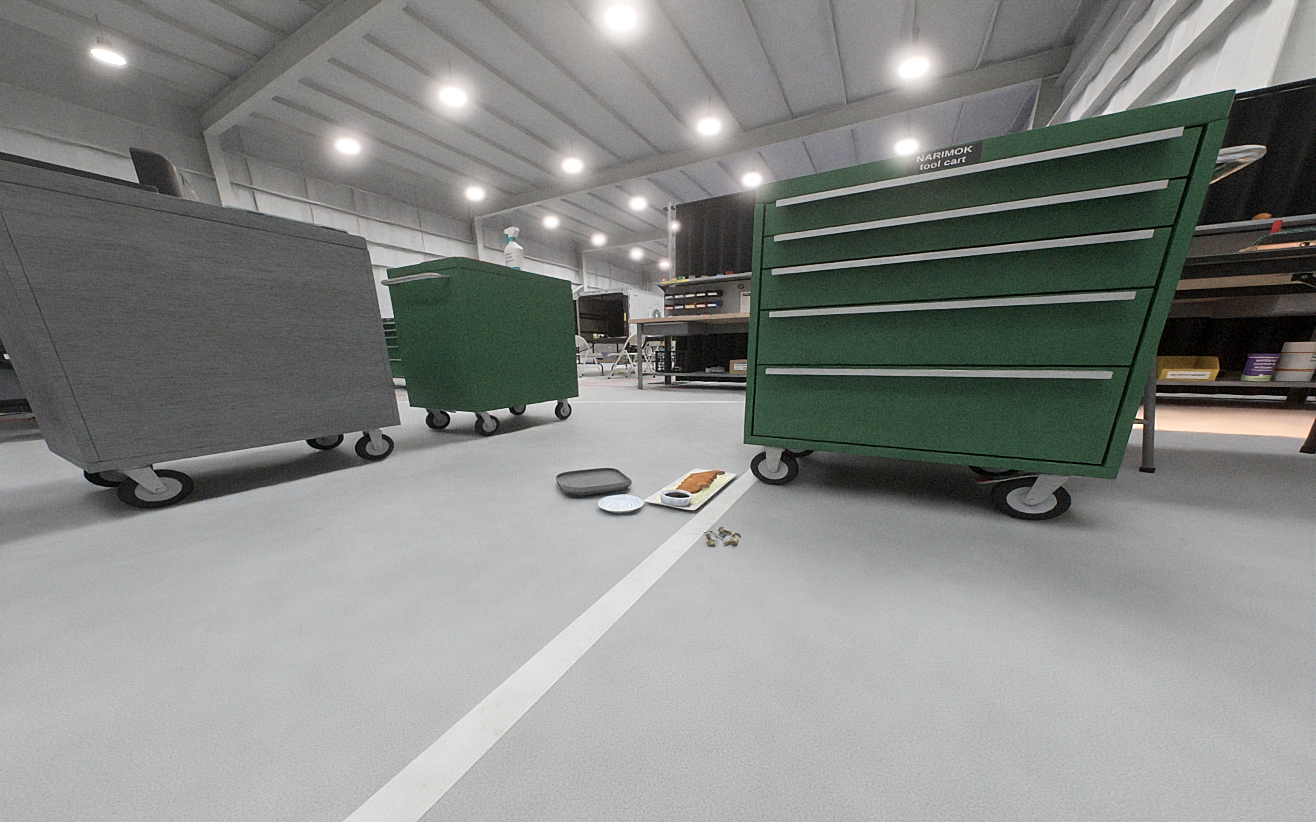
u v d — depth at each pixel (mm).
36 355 855
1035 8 9136
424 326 1769
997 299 760
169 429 991
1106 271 708
